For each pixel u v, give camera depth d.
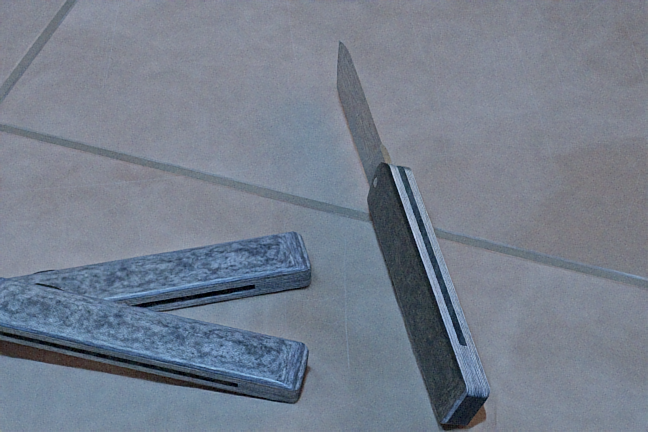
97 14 0.724
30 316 0.569
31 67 0.698
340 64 0.682
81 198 0.641
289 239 0.609
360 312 0.599
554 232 0.628
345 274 0.613
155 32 0.715
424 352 0.572
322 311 0.600
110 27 0.717
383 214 0.616
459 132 0.669
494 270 0.614
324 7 0.727
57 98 0.684
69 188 0.645
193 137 0.666
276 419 0.564
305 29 0.716
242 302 0.603
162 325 0.571
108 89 0.688
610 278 0.611
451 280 0.611
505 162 0.656
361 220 0.633
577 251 0.621
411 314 0.585
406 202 0.608
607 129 0.670
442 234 0.628
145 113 0.677
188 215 0.635
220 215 0.635
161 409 0.567
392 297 0.605
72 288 0.591
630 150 0.662
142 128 0.670
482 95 0.685
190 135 0.667
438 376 0.561
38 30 0.716
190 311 0.599
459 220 0.633
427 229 0.601
